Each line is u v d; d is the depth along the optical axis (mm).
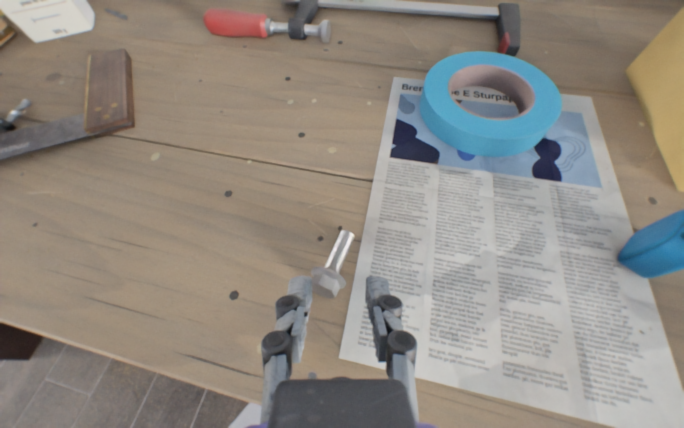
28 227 250
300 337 129
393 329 130
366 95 317
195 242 236
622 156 261
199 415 834
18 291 221
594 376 178
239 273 221
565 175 253
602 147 267
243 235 237
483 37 363
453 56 306
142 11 432
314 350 192
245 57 362
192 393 862
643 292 201
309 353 191
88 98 310
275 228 239
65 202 262
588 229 227
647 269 192
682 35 259
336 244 217
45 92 344
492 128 252
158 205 256
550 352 185
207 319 205
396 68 341
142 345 198
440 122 266
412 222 236
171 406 848
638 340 187
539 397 174
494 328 194
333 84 329
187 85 339
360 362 187
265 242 233
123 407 852
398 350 118
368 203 248
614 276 208
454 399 175
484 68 297
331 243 230
